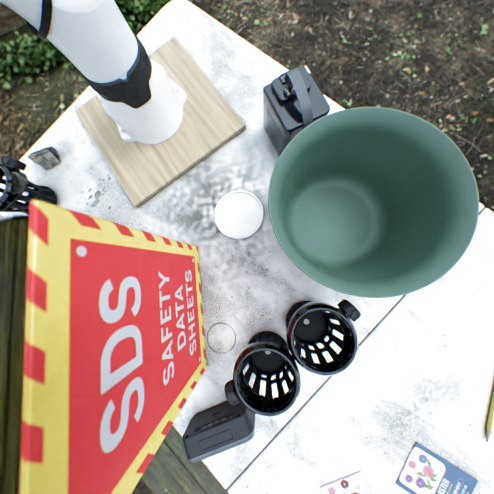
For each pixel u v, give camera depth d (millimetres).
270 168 437
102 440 156
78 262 153
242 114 460
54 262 136
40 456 116
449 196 270
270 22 1330
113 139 475
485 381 348
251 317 405
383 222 381
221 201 437
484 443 338
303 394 378
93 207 476
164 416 241
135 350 204
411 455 346
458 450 341
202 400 397
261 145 446
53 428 124
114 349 178
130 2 1361
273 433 376
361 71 1217
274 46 1305
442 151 267
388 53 1211
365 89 1201
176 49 484
